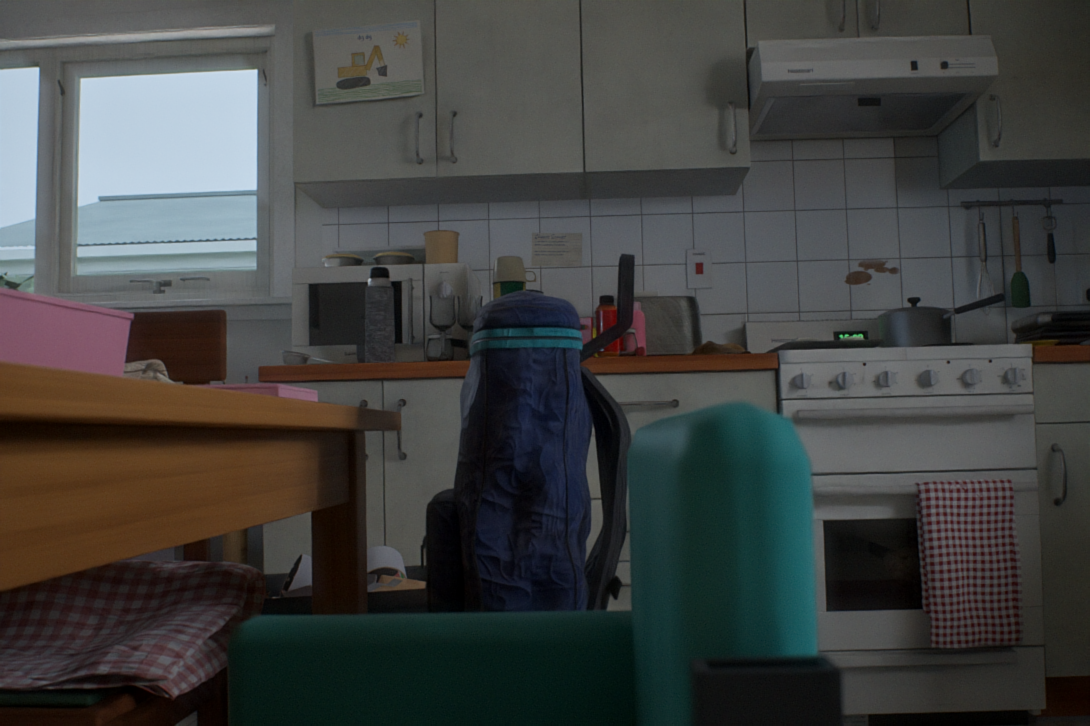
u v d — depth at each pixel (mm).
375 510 2542
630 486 582
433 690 591
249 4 3267
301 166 2881
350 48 2876
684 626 323
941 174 3108
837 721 287
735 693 288
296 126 2890
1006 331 3084
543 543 1068
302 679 594
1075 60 2805
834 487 2417
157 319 1477
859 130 3063
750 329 3050
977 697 2428
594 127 2852
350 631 599
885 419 2477
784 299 3120
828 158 3144
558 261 3156
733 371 2547
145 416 620
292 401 926
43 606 1291
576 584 1058
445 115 2873
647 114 2848
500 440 1074
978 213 3112
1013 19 2821
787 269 3126
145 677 1054
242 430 939
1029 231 3101
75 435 633
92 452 654
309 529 2546
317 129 2886
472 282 2865
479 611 1067
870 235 3122
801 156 3148
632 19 2868
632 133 2846
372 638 596
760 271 3129
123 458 698
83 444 643
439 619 605
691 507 319
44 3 3300
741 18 2855
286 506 1065
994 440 2462
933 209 3119
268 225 3286
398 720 591
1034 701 2421
